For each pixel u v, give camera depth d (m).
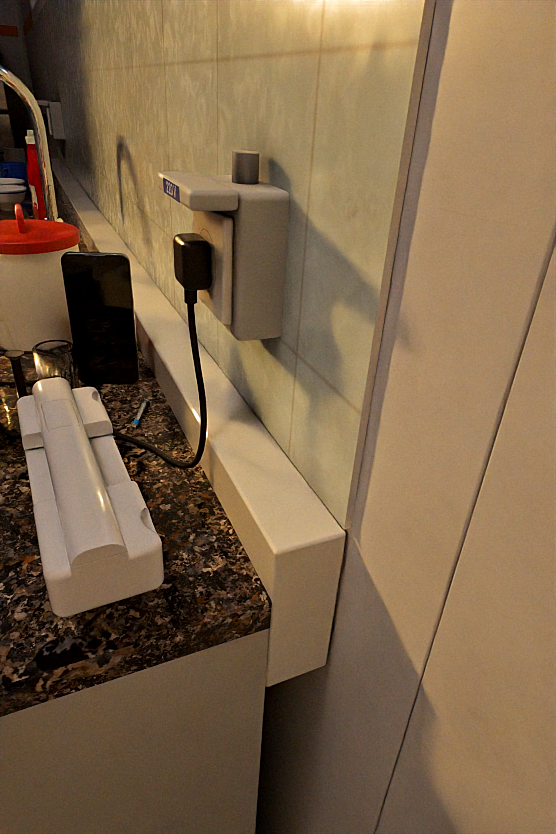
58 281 0.739
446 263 0.269
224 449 0.496
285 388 0.464
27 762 0.389
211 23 0.485
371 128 0.296
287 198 0.399
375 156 0.297
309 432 0.434
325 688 0.508
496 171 0.232
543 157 0.210
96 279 0.629
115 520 0.351
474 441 0.271
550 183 0.209
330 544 0.408
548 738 0.257
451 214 0.260
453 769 0.335
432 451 0.303
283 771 0.685
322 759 0.547
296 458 0.467
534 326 0.227
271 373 0.488
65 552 0.333
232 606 0.406
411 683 0.364
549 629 0.246
